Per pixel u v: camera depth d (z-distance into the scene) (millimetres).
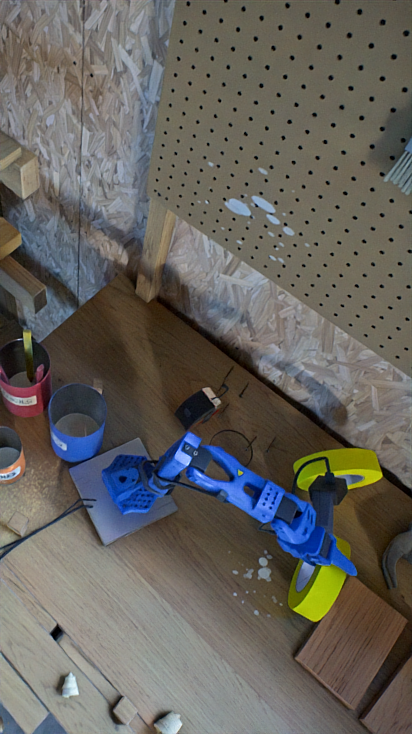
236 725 916
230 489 851
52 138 1241
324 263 843
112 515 1064
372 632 959
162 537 1057
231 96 779
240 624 985
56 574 1031
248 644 970
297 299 999
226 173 873
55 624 992
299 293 920
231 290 1118
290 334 1071
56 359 1240
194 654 965
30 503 1093
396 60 600
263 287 1044
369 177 705
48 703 937
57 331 1273
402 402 970
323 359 1048
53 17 1003
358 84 644
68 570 1034
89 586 1020
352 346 973
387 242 744
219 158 865
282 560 1033
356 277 816
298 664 954
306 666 939
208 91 802
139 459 1095
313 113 706
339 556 874
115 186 1182
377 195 712
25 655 971
